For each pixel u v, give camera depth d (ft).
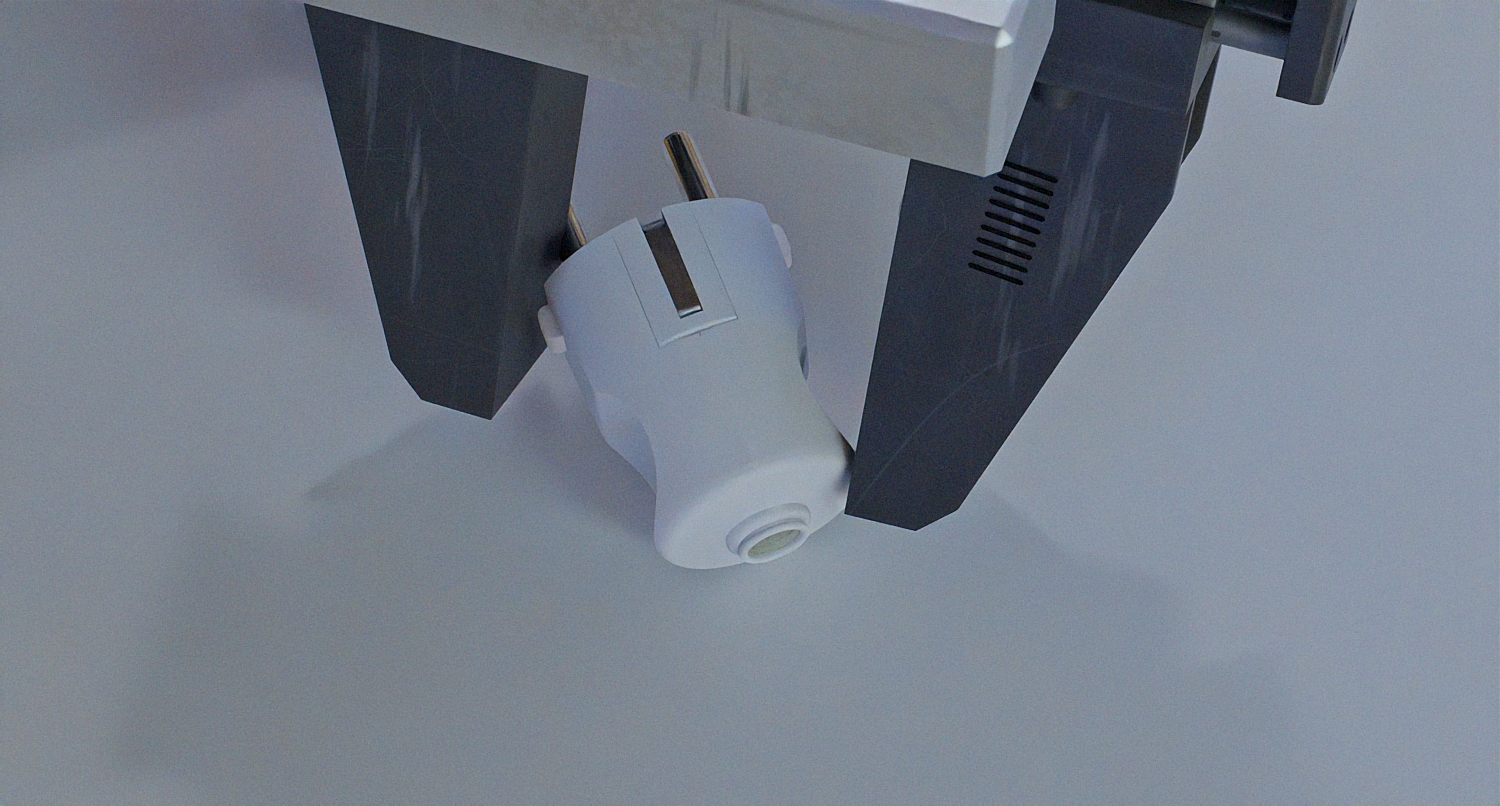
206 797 1.693
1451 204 1.850
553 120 1.684
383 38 1.645
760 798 1.691
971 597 1.742
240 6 1.920
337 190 1.861
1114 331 1.815
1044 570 1.749
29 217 1.855
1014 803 1.688
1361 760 1.698
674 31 1.380
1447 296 1.823
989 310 1.648
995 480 1.773
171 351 1.815
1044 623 1.735
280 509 1.769
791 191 1.858
